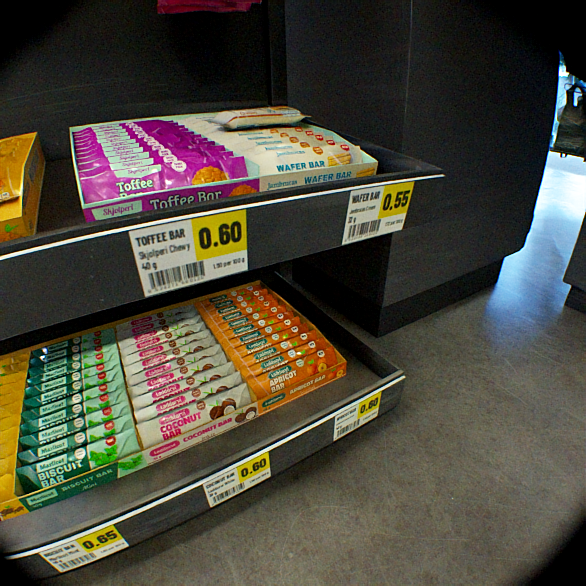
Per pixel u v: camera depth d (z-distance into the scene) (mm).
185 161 245
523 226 748
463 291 756
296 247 235
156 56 397
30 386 405
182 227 183
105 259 170
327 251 682
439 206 545
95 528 248
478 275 764
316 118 589
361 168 313
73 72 358
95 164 250
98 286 176
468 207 591
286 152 285
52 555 234
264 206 202
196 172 247
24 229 198
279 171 281
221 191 253
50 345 464
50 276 159
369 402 376
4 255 144
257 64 465
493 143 553
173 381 405
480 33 429
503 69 487
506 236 720
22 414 350
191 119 427
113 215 220
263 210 203
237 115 328
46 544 231
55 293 165
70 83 362
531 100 563
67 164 372
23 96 341
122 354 457
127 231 168
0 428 333
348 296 695
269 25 435
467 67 445
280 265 631
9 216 247
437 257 605
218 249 203
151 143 302
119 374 422
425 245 570
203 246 196
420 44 389
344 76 497
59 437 324
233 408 373
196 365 421
